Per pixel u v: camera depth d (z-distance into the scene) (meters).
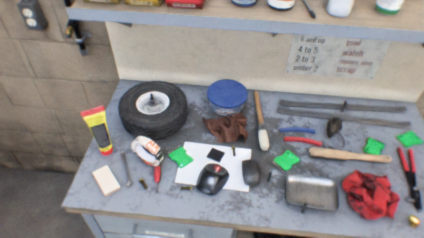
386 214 0.961
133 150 1.068
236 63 1.258
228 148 1.131
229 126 1.159
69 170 2.015
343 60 1.196
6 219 1.834
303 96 1.325
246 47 1.199
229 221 0.945
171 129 1.134
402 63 1.181
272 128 1.200
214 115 1.242
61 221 1.830
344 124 1.220
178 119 1.133
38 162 1.982
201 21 0.891
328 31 0.874
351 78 1.254
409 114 1.263
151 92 1.217
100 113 0.989
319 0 0.981
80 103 1.551
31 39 1.302
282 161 1.085
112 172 1.056
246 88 1.346
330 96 1.328
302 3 0.965
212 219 0.949
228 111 1.215
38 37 1.289
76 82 1.451
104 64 1.358
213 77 1.321
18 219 1.835
